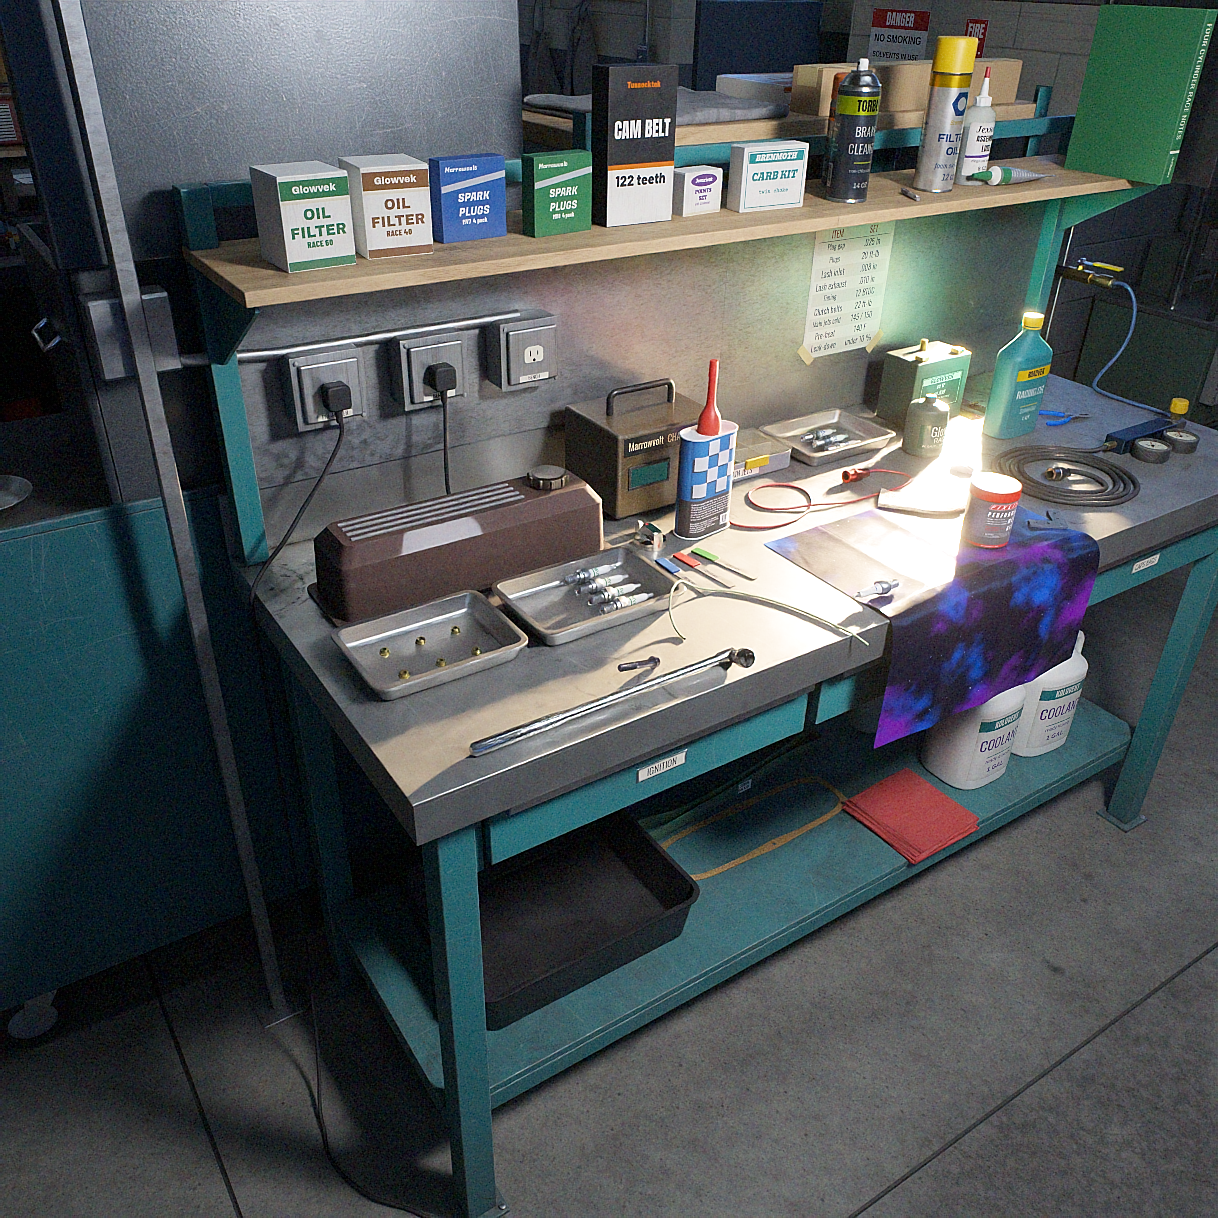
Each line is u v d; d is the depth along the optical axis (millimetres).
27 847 1667
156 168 1328
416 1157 1741
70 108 1253
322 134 1418
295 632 1415
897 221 2016
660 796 2175
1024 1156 1764
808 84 1876
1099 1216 1682
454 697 1298
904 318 2146
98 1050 1897
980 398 2241
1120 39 1874
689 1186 1709
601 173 1467
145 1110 1801
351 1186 1697
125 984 2019
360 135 1446
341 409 1469
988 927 2184
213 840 1856
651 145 1470
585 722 1261
